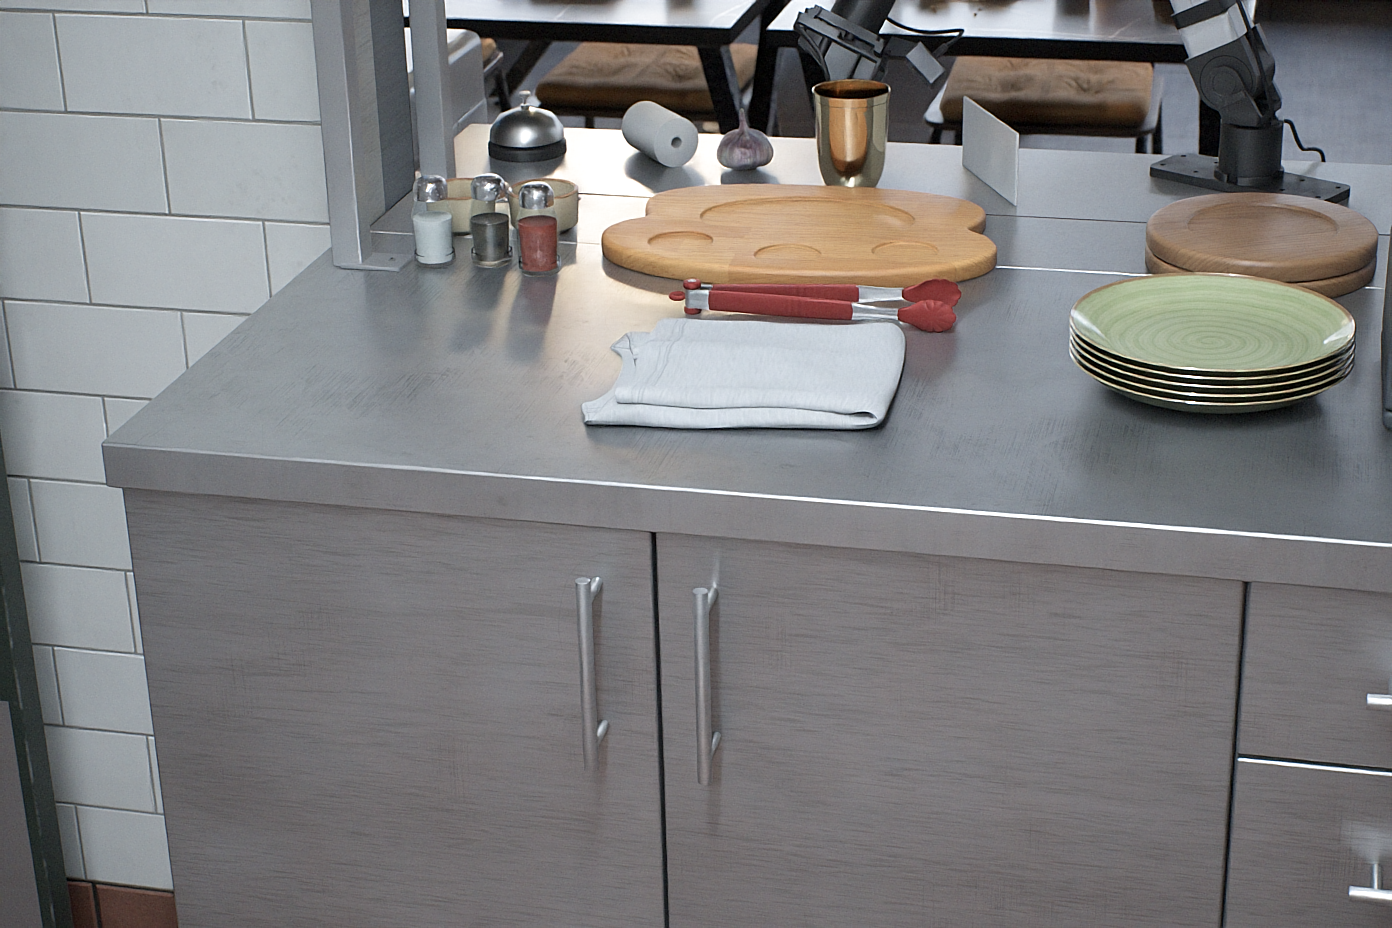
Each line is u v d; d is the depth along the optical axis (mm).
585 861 2059
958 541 1839
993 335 2158
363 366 2126
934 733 1931
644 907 2063
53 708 2798
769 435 1966
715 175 2612
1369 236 2254
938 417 1992
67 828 2862
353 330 2208
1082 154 2649
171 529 2027
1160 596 1839
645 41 4002
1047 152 2659
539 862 2070
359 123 2330
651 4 4116
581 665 1933
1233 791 1911
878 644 1912
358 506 1952
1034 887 1965
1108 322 2070
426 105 2554
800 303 2188
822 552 1892
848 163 2527
